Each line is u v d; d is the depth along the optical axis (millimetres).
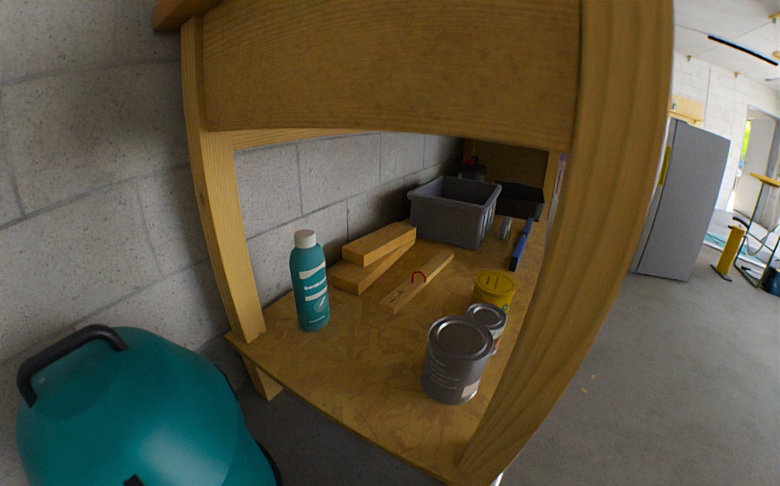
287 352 560
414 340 604
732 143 2514
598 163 146
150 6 296
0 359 189
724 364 569
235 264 508
